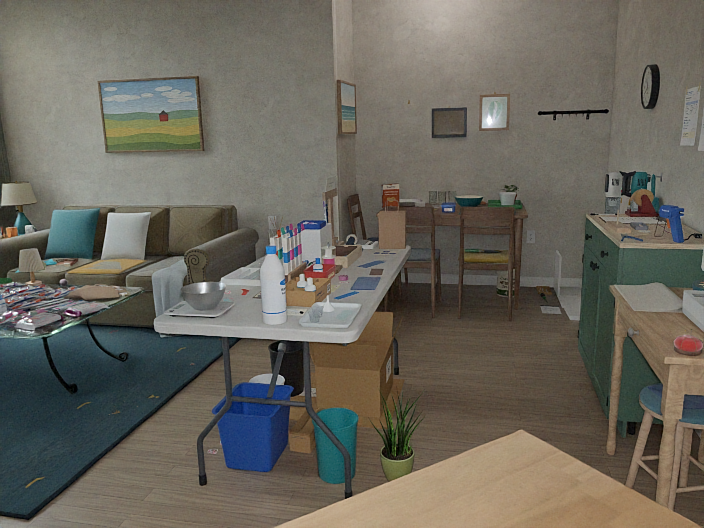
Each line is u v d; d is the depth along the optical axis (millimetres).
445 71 4970
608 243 2699
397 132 5169
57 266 4477
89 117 5046
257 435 2391
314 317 2080
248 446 2418
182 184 4986
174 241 4719
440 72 4981
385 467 2319
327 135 4616
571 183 4937
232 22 4592
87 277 4255
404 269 5260
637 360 2558
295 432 2578
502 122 4943
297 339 1971
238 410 2637
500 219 4102
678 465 1968
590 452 2532
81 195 5230
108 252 4688
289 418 2883
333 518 829
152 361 3660
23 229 5173
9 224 5295
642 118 3788
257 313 2152
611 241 2636
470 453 986
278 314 2014
